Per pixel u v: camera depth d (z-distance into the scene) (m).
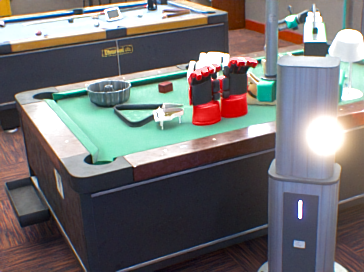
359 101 3.032
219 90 2.944
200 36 5.542
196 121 2.925
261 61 3.677
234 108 2.994
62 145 2.661
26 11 9.165
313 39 2.406
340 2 6.729
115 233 2.509
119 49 5.219
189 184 2.599
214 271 3.044
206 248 2.768
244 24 8.730
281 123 2.308
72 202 2.557
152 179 2.499
